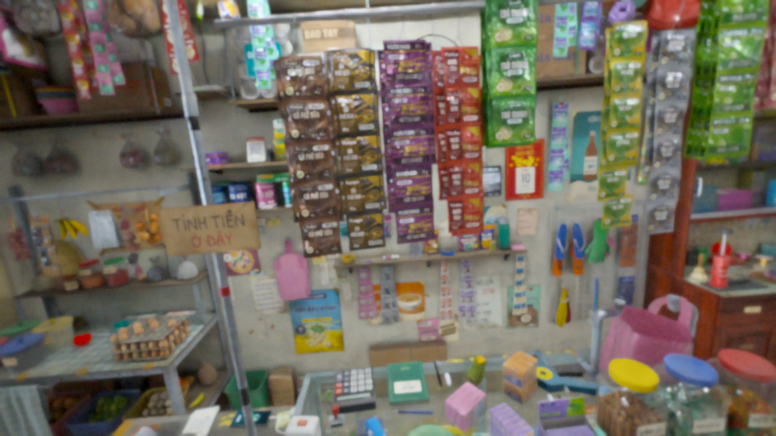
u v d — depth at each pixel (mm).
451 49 685
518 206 2150
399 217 750
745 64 695
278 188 2082
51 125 1946
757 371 877
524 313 2305
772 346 1839
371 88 707
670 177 761
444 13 1906
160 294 2201
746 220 2202
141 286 1981
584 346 2374
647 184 2146
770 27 693
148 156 2019
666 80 716
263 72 1527
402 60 686
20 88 1733
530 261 2230
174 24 623
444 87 692
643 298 2311
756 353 1848
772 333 1822
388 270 2190
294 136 709
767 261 2114
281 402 2270
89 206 2070
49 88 1721
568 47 1743
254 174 2060
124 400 1992
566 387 1110
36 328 1884
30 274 2147
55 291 2008
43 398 1663
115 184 2047
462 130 720
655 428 870
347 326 2288
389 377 1246
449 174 729
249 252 2157
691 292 1941
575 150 2086
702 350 1901
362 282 2213
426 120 720
